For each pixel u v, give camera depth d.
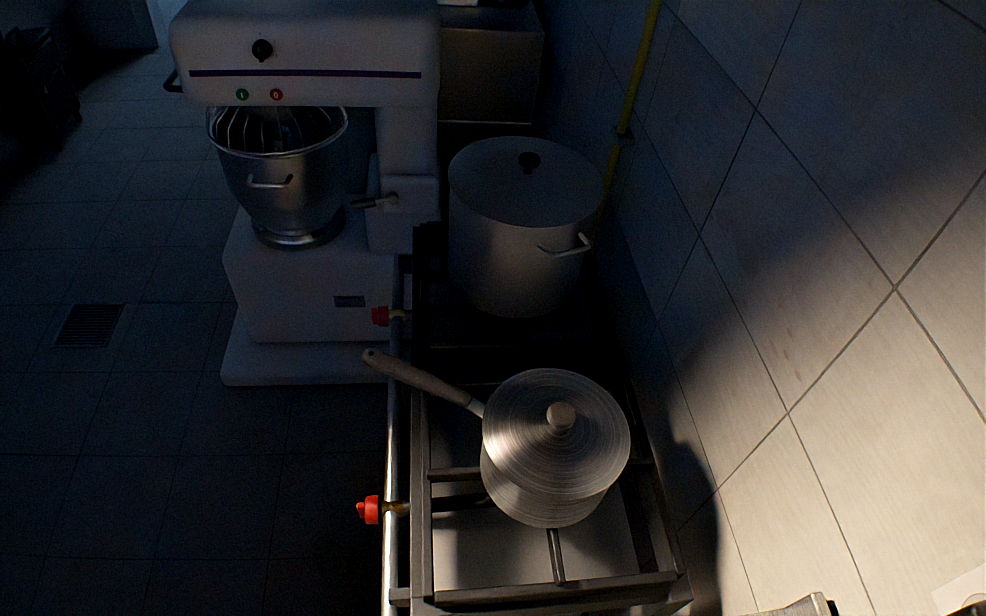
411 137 1.241
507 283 0.851
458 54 1.568
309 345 1.696
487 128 1.759
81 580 1.254
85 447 1.491
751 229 0.660
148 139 2.531
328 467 1.542
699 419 0.795
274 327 1.618
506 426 0.655
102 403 1.591
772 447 0.621
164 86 1.118
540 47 1.576
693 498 0.812
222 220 2.188
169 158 2.440
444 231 1.093
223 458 1.525
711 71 0.740
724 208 0.721
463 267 0.878
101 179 2.302
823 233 0.534
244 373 1.608
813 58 0.533
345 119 1.320
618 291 1.125
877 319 0.465
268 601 1.290
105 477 1.441
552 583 0.656
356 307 1.589
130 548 1.326
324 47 1.053
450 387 0.689
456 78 1.623
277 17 1.023
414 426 0.814
